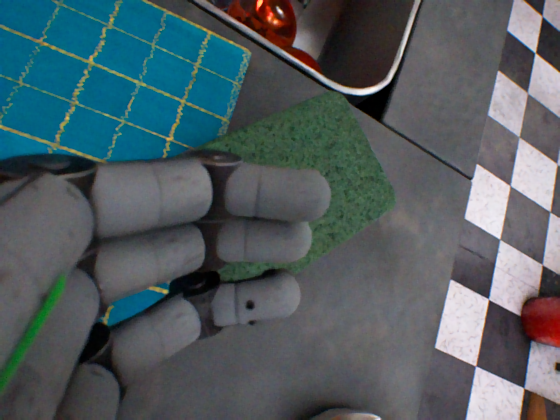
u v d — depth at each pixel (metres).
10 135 0.147
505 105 1.594
